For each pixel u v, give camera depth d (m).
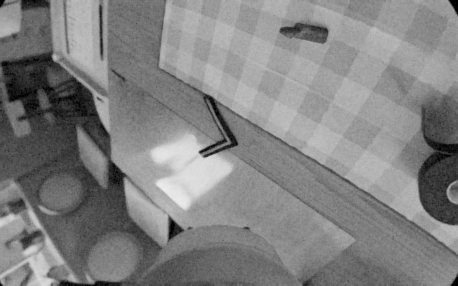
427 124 0.210
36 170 1.870
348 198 0.293
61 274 1.391
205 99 0.372
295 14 0.248
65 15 0.669
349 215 0.300
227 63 0.326
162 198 0.597
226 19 0.300
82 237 1.565
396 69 0.210
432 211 0.211
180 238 0.122
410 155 0.229
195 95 0.388
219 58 0.331
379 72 0.221
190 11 0.329
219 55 0.329
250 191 0.394
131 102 0.514
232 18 0.295
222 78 0.341
